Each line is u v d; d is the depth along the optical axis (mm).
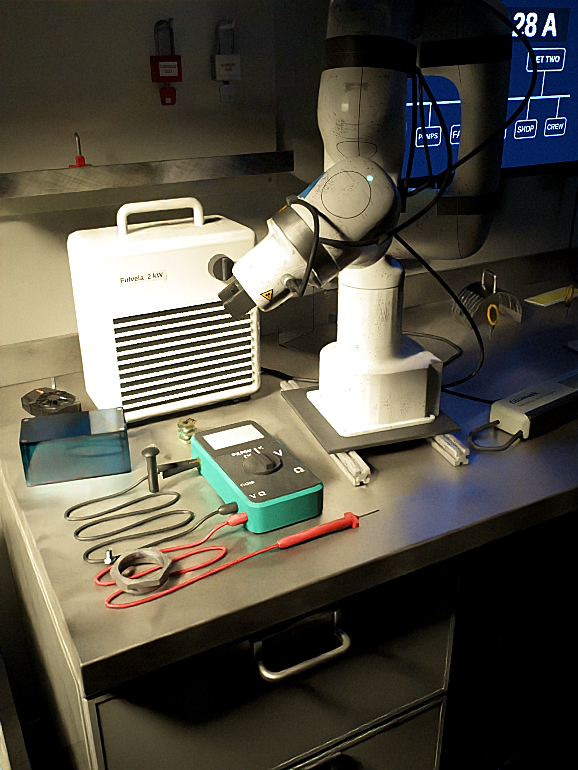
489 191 807
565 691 1333
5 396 1089
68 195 1079
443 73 779
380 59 652
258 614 689
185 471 893
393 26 666
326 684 808
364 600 788
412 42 753
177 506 826
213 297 969
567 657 1490
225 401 1068
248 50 1126
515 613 1790
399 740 913
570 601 1440
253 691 758
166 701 706
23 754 1088
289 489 784
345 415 929
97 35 1020
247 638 727
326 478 876
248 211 1236
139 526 792
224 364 1013
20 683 1363
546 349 1237
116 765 705
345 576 727
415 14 745
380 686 855
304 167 1255
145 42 1053
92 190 1092
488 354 1219
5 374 1114
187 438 957
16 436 977
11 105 1002
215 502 832
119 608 677
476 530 798
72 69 1021
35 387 1117
